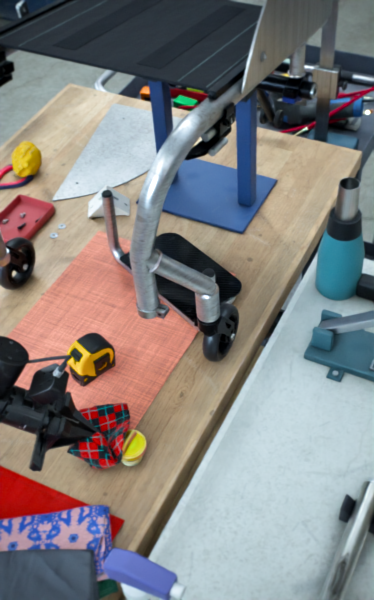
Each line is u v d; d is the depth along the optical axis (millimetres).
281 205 1557
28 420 1074
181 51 1103
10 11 4018
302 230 1503
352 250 1286
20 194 1590
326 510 1096
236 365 1283
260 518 1093
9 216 1573
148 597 831
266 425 1199
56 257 1486
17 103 3510
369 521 1034
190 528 1088
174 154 934
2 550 1053
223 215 1533
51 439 1079
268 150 1686
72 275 1447
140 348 1317
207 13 1237
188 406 1231
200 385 1259
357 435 1178
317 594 1015
